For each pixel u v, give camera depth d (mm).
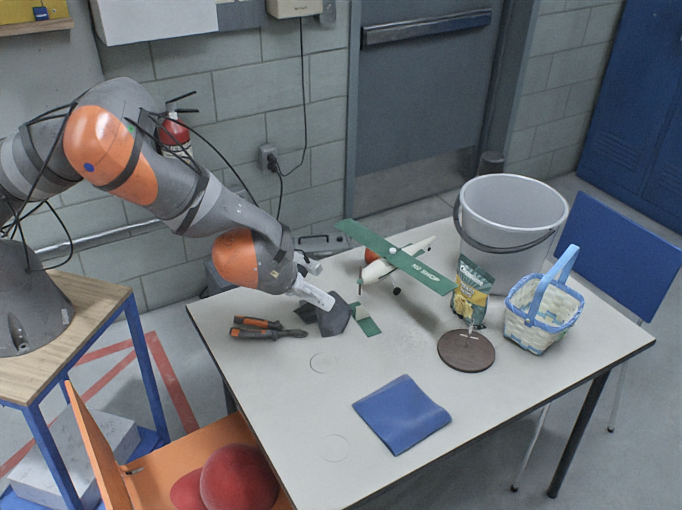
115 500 1118
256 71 2261
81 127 980
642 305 1838
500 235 1481
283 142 2496
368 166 3041
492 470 2018
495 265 1548
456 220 1607
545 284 1302
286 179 2607
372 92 2803
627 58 3141
